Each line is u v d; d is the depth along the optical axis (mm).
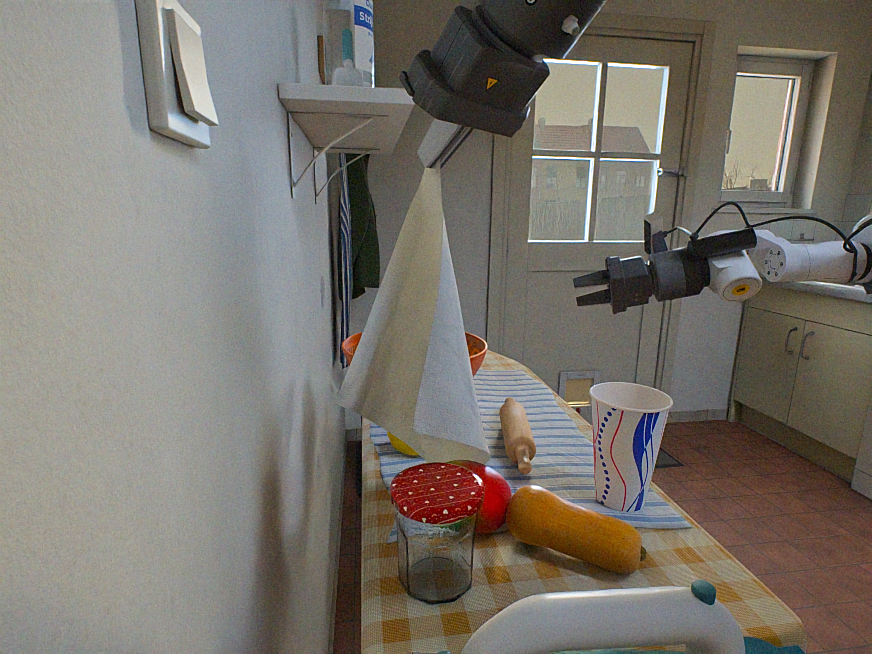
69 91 200
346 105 740
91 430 210
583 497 587
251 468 496
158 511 275
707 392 2945
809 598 1586
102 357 220
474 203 2483
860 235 824
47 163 185
